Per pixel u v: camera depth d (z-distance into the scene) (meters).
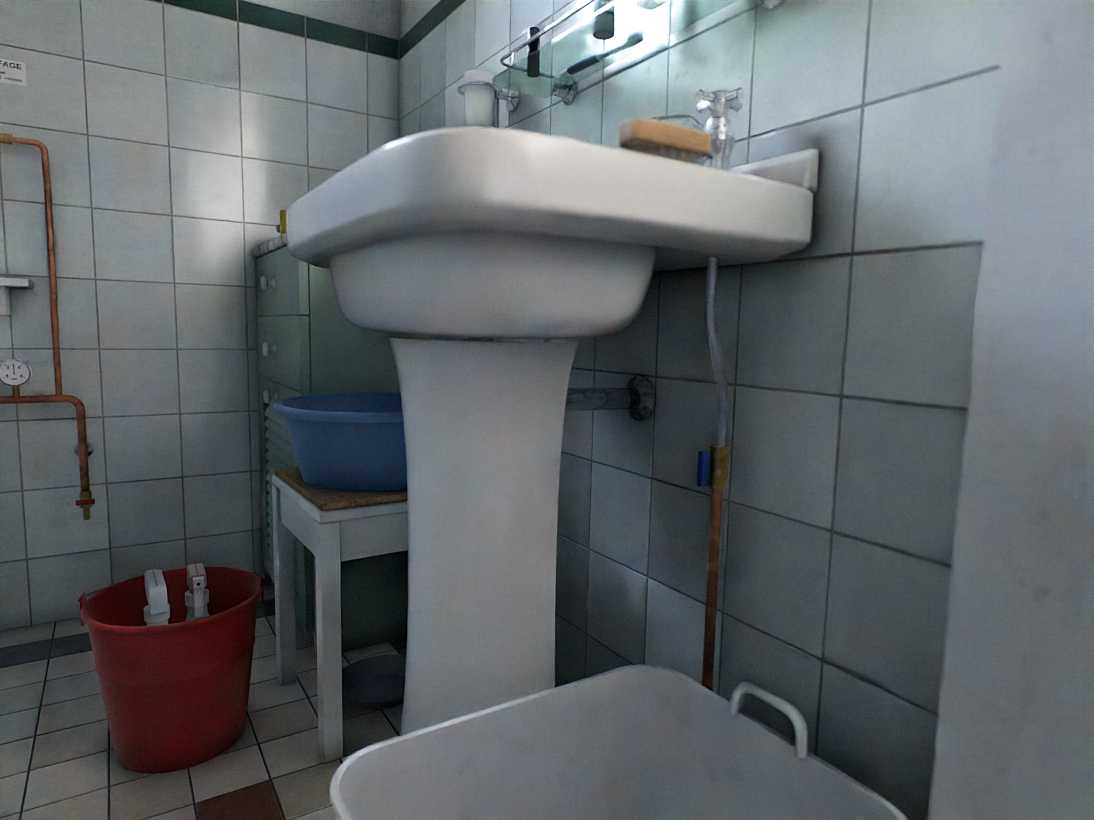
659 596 1.001
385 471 1.060
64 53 1.403
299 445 1.082
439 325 0.673
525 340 1.292
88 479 1.453
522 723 0.764
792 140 0.774
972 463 0.490
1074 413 0.438
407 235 0.621
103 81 1.443
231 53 1.564
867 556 0.718
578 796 0.808
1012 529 0.471
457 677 0.819
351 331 1.329
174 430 1.587
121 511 1.548
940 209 0.640
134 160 1.487
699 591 0.931
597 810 0.824
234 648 1.042
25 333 1.419
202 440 1.621
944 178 0.636
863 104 0.701
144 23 1.470
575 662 1.197
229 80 1.568
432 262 0.636
